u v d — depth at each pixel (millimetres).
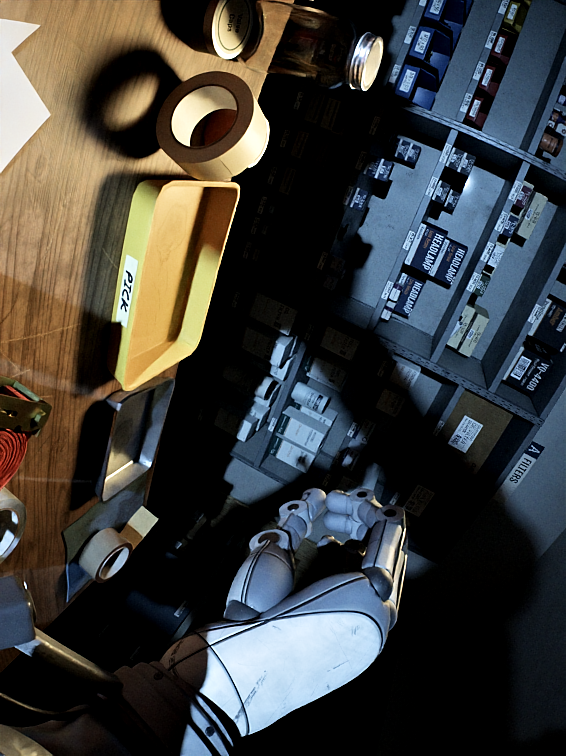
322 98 1613
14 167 303
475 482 2086
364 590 183
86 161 374
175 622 1906
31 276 380
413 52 1419
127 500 841
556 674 1569
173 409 2431
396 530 225
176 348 700
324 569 2848
